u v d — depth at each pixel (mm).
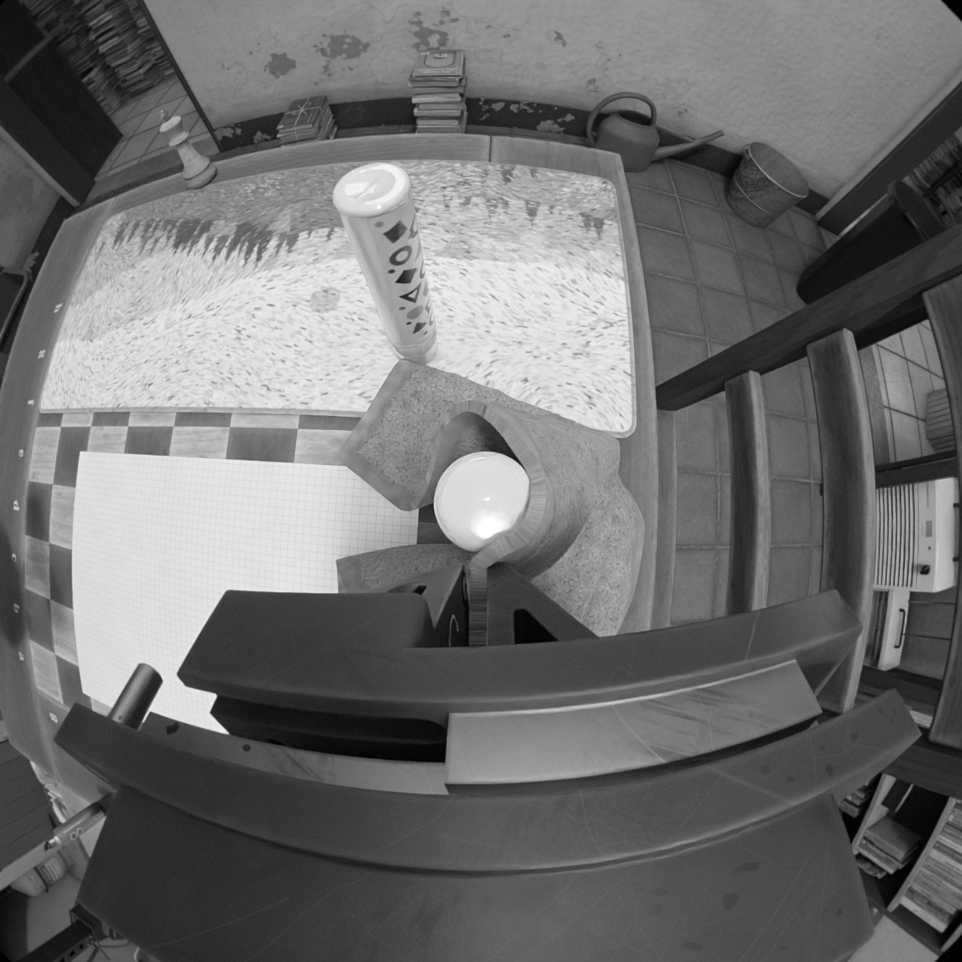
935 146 424
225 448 243
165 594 229
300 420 246
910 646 750
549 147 280
